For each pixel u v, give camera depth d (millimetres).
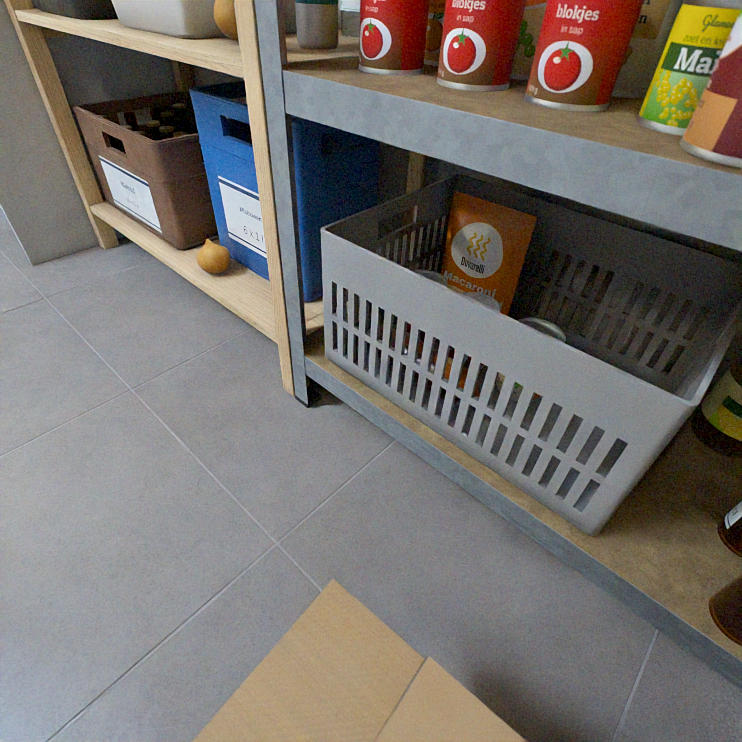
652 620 502
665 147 317
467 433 647
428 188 750
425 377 604
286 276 683
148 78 1199
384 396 694
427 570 633
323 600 382
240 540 655
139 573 614
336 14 618
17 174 1092
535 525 563
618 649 566
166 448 774
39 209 1160
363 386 721
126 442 780
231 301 888
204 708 506
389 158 938
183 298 1119
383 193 995
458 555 651
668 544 537
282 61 522
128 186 1056
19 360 926
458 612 592
